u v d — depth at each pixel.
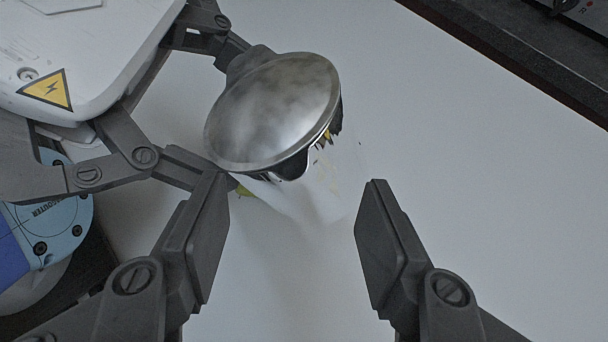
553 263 0.328
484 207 0.361
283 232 0.355
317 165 0.110
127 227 0.366
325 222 0.157
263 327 0.309
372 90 0.454
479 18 0.531
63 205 0.194
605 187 0.367
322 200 0.133
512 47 0.514
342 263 0.336
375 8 0.545
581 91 0.466
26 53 0.089
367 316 0.310
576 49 0.481
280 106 0.109
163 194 0.385
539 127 0.411
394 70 0.471
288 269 0.335
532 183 0.373
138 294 0.057
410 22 0.523
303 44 0.507
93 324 0.056
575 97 0.478
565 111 0.422
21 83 0.087
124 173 0.113
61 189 0.102
